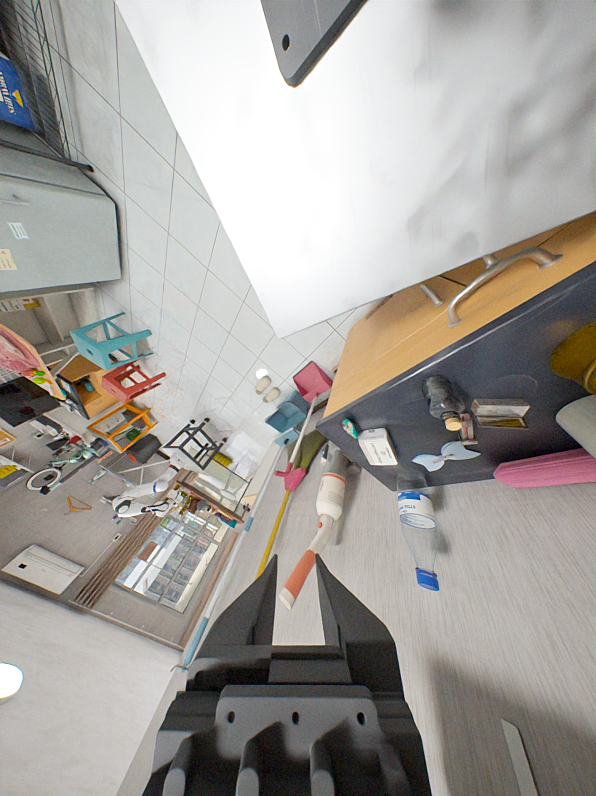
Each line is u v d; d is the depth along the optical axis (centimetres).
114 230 116.7
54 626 214.9
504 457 33.9
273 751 5.2
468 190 15.5
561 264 22.9
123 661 218.5
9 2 76.2
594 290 18.6
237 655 6.8
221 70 15.9
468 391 28.8
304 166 17.8
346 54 13.6
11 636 176.1
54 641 195.5
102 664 199.2
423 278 19.9
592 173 13.3
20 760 107.0
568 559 27.1
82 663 187.8
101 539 310.0
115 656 219.4
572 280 19.2
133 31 16.2
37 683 149.4
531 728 22.0
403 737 5.2
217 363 170.5
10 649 164.1
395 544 45.6
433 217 17.0
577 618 24.0
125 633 271.6
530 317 21.3
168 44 16.0
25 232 88.5
